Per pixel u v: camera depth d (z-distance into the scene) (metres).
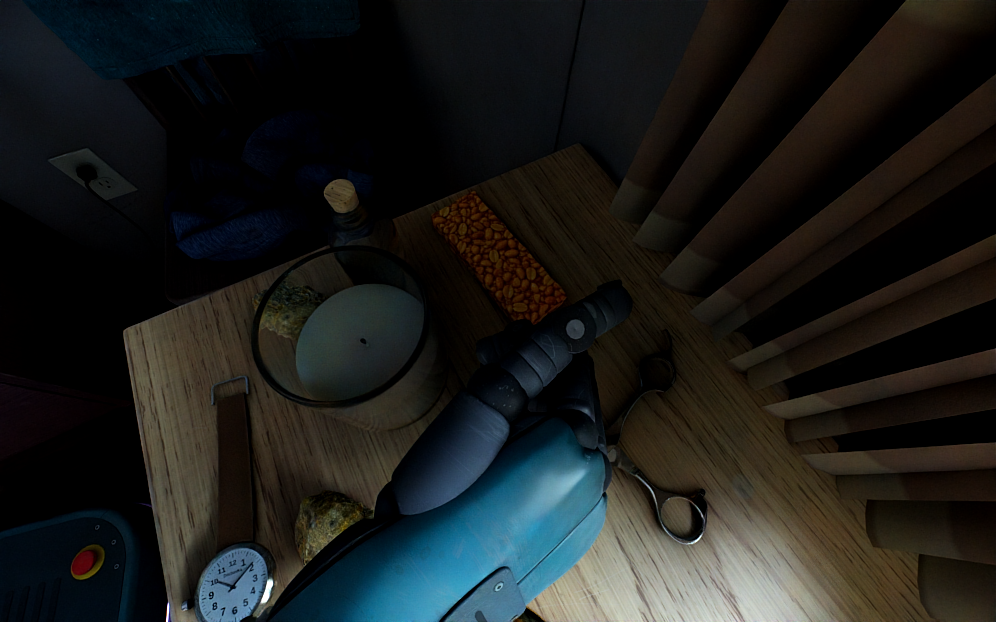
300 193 0.609
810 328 0.134
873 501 0.154
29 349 0.624
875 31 0.099
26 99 0.632
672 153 0.161
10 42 0.575
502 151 0.537
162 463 0.222
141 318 1.012
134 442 0.886
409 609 0.091
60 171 0.734
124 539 0.606
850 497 0.149
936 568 0.140
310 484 0.221
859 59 0.092
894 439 0.139
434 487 0.104
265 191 0.599
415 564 0.094
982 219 0.094
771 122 0.125
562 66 0.333
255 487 0.219
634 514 0.221
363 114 0.721
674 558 0.212
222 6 0.567
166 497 0.215
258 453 0.226
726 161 0.141
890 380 0.118
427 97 0.743
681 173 0.153
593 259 0.292
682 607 0.203
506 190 0.317
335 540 0.105
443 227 0.281
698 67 0.130
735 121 0.127
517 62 0.400
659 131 0.155
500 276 0.266
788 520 0.222
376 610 0.089
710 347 0.266
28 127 0.661
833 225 0.114
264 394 0.241
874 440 0.147
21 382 0.598
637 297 0.280
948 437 0.122
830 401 0.140
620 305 0.135
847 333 0.122
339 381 0.192
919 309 0.102
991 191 0.093
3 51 0.578
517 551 0.104
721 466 0.233
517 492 0.104
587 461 0.113
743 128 0.129
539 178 0.324
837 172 0.116
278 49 0.656
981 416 0.116
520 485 0.105
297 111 0.610
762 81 0.115
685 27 0.223
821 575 0.212
